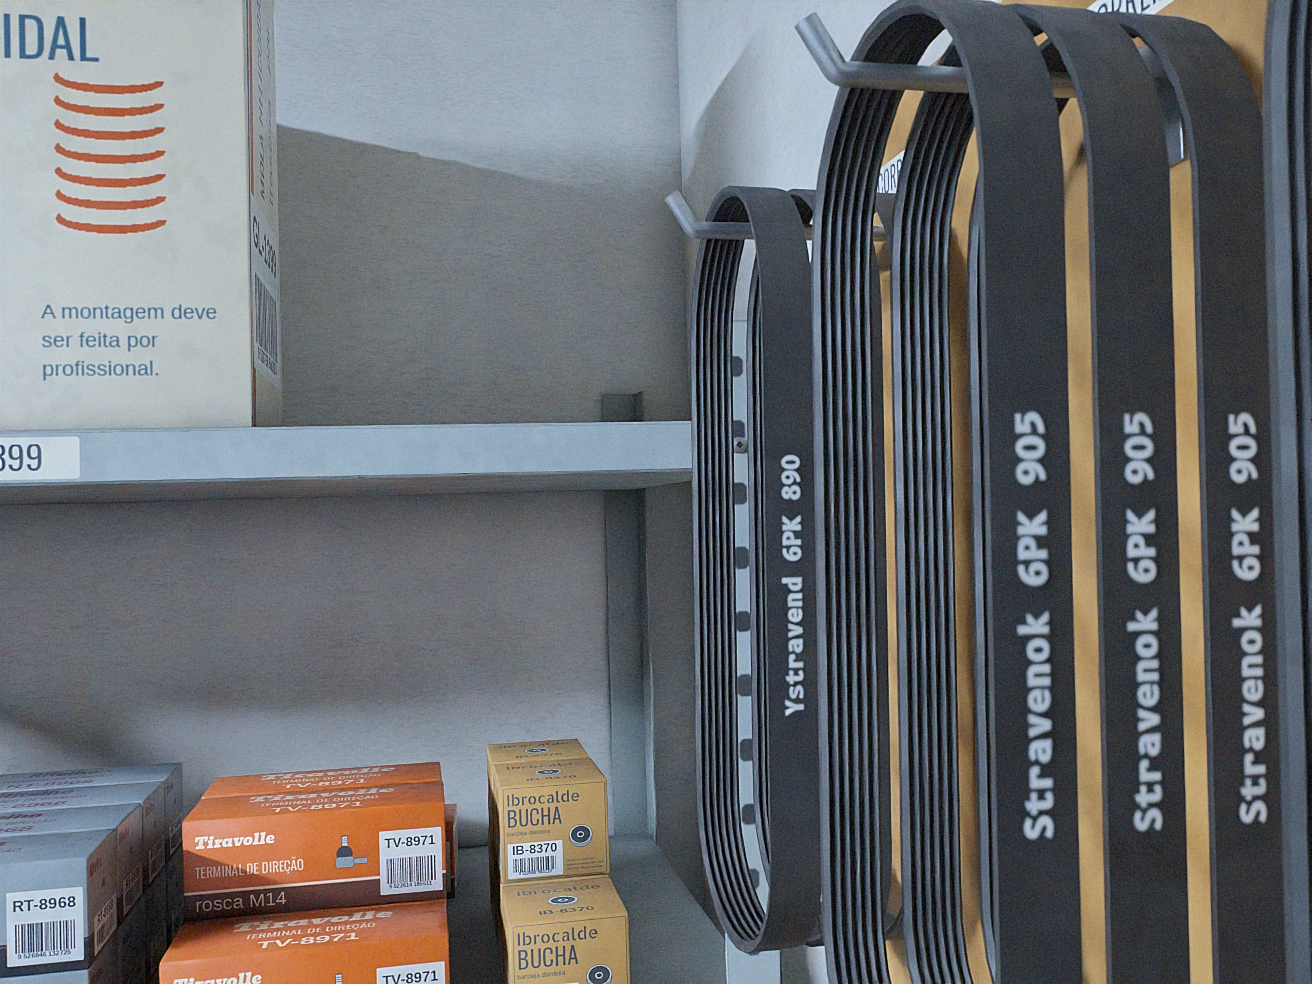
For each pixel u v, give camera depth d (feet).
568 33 3.599
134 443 2.046
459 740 3.465
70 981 2.031
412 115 3.496
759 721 1.966
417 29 3.507
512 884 2.434
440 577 3.469
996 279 0.941
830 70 1.136
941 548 1.367
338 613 3.407
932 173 1.347
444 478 2.223
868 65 1.142
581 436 2.204
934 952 1.340
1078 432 1.385
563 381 3.561
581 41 3.606
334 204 3.442
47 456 2.017
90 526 3.281
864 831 1.341
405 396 3.466
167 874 2.667
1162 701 0.959
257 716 3.354
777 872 1.536
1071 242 1.390
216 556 3.345
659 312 3.628
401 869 2.351
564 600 3.541
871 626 1.350
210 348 2.110
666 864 3.206
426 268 3.490
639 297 3.617
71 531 3.271
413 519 3.459
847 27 2.242
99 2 2.092
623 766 3.539
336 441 2.114
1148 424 0.963
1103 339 0.959
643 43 3.646
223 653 3.341
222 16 2.132
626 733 3.544
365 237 3.457
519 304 3.542
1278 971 0.973
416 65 3.503
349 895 2.330
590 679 3.549
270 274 2.422
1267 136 0.763
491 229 3.532
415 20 3.507
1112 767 0.949
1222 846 0.967
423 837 2.361
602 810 2.476
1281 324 0.754
